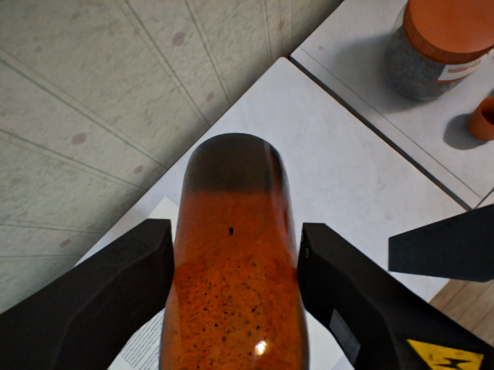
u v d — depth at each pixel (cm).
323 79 43.0
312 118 40.3
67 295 7.7
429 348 6.8
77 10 20.4
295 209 39.1
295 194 39.3
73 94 24.6
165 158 42.1
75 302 7.5
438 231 7.2
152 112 33.3
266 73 41.8
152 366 38.4
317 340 36.9
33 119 23.6
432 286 36.3
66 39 21.2
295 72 41.4
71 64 22.7
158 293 10.4
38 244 35.1
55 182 30.1
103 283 8.2
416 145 40.5
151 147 37.8
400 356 6.6
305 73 44.6
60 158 28.4
